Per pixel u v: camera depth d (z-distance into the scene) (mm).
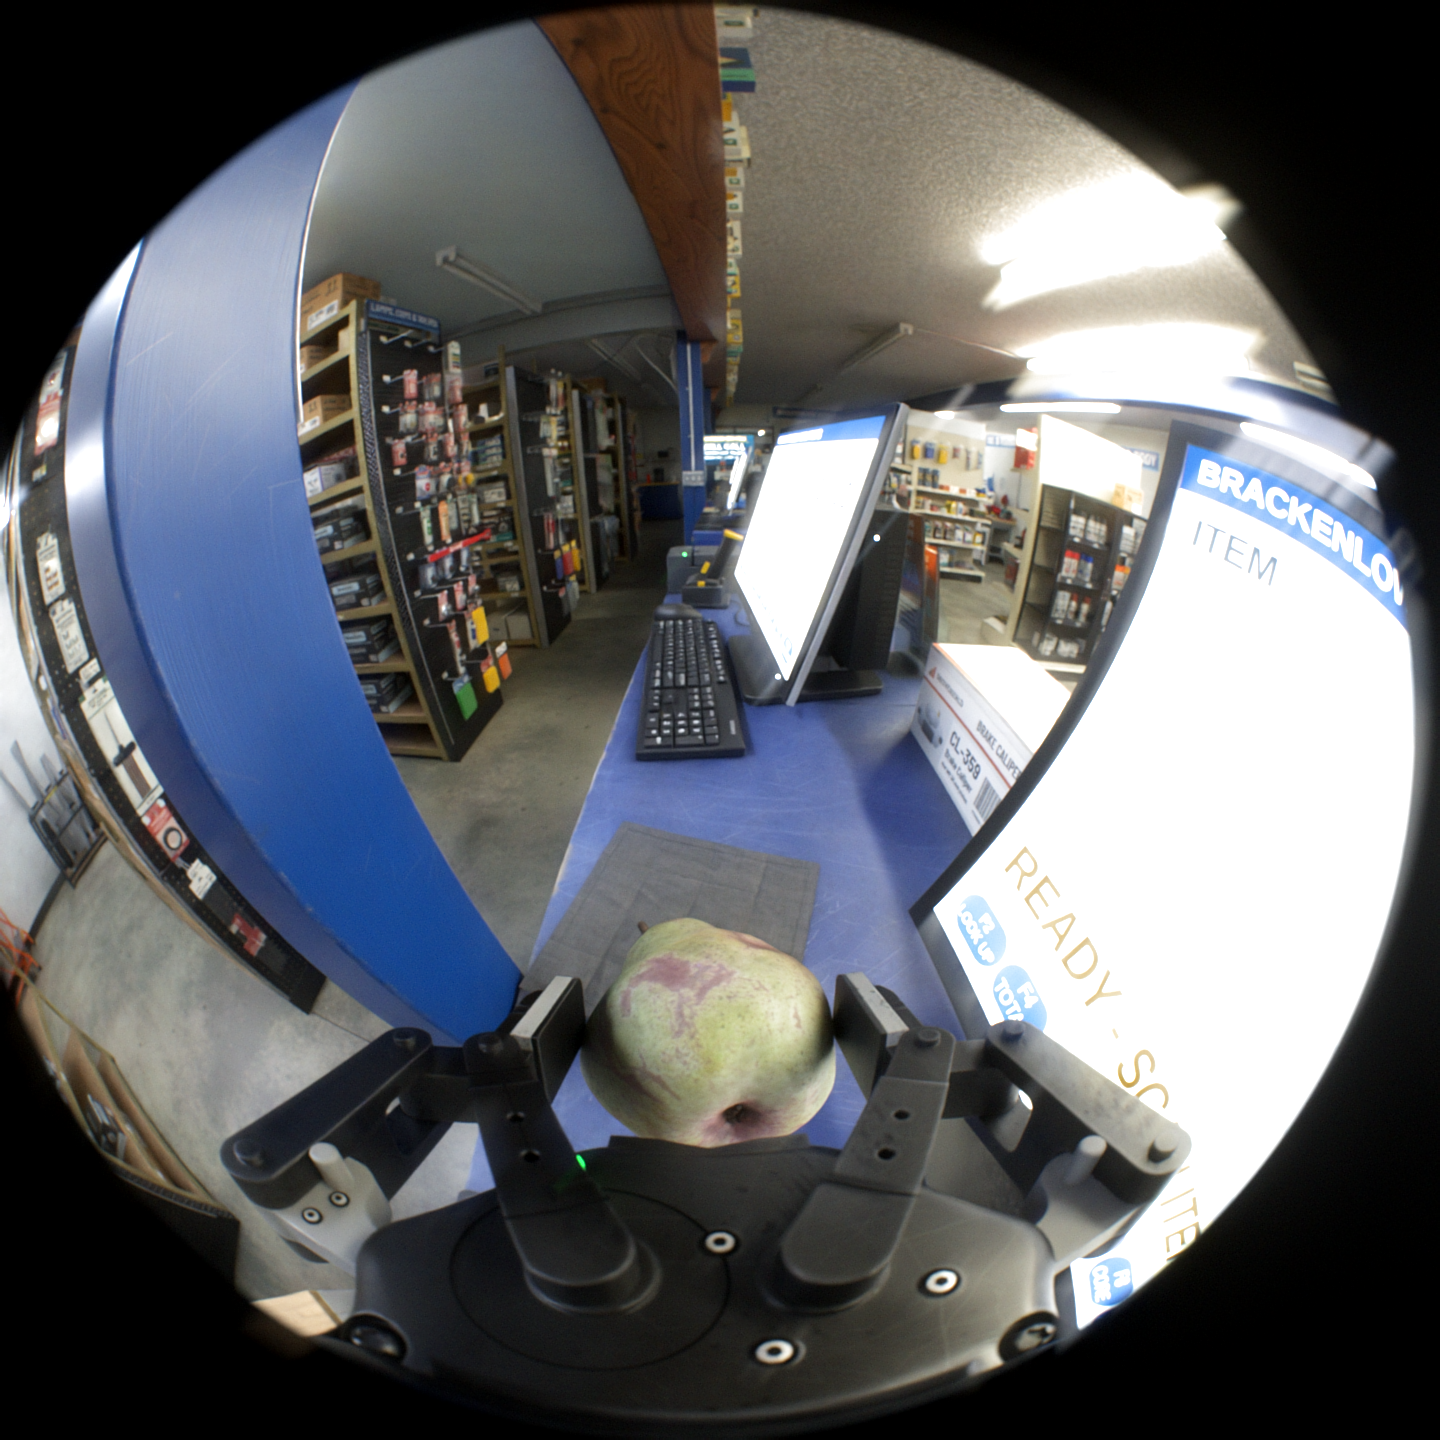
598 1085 90
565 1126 208
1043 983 144
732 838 438
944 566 5068
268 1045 787
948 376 3643
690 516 3355
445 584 1984
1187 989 70
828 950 325
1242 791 71
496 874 1586
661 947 125
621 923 357
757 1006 94
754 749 561
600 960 326
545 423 2507
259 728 110
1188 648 102
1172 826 103
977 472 4590
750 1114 85
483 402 2815
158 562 59
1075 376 1952
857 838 426
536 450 2772
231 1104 511
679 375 2700
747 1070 82
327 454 1772
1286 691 51
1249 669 70
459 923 240
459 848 1693
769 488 733
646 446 8946
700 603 1015
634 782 517
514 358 3384
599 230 1224
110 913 840
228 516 83
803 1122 84
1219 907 69
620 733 602
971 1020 178
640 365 4487
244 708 103
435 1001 200
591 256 1512
